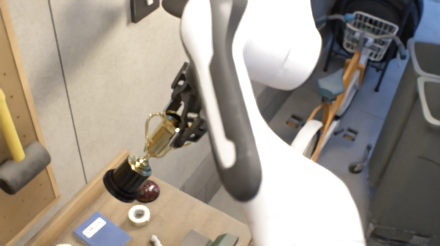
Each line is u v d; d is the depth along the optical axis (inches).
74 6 35.06
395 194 73.40
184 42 20.66
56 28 34.31
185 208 48.91
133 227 46.72
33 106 34.11
